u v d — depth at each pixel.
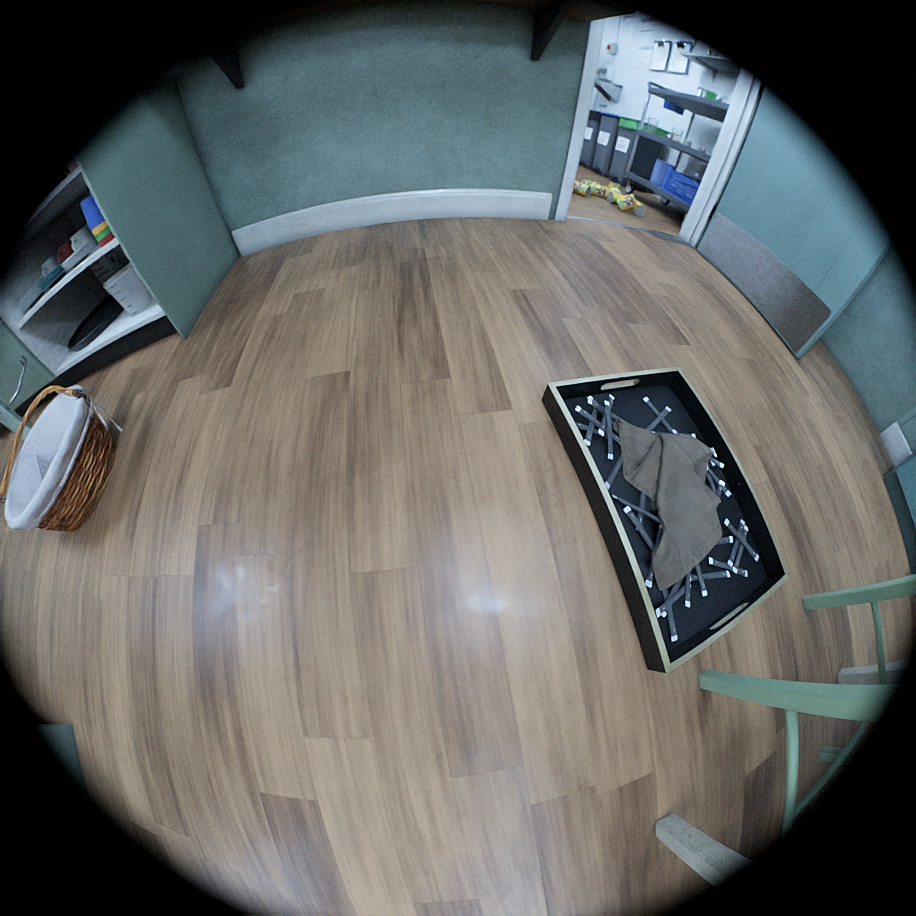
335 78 0.440
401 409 0.549
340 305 0.703
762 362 0.691
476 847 0.232
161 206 0.442
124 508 0.443
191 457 0.501
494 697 0.346
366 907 0.156
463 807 0.267
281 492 0.473
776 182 0.486
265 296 0.750
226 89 0.338
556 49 0.386
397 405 0.553
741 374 0.648
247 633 0.368
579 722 0.324
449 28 0.330
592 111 1.440
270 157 0.628
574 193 1.334
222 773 0.254
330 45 0.325
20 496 0.295
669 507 0.443
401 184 0.853
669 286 0.834
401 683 0.353
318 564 0.423
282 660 0.355
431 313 0.679
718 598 0.389
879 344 0.522
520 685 0.353
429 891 0.185
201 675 0.327
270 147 0.595
